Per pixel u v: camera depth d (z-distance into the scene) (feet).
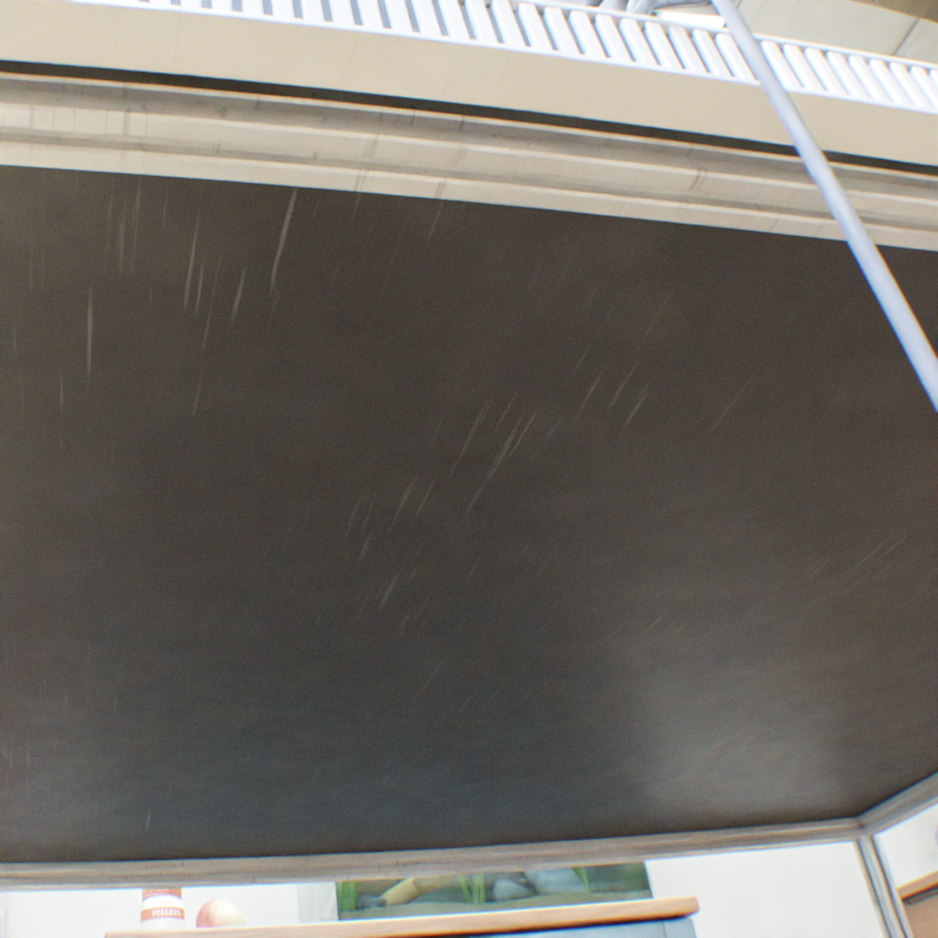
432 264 1.870
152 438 2.201
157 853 4.672
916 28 8.916
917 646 3.572
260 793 4.097
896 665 3.698
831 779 4.823
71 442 2.187
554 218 1.806
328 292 1.904
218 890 6.922
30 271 1.796
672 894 7.498
